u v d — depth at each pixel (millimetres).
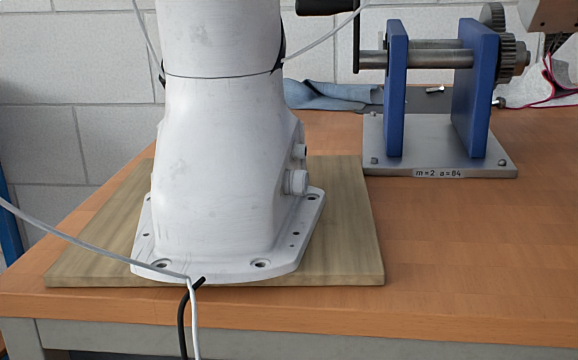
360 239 480
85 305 437
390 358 425
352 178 611
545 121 834
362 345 424
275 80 485
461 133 715
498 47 641
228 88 459
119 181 659
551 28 857
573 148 718
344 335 422
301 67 1131
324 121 870
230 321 425
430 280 440
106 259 461
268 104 477
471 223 530
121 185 613
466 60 646
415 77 1111
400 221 538
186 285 440
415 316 402
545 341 397
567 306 402
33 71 1209
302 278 433
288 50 1121
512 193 592
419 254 478
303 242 462
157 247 447
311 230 491
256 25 451
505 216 541
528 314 395
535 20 843
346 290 430
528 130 795
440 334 406
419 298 417
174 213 430
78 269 447
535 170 651
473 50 647
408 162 655
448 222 533
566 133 777
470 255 474
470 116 657
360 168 639
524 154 703
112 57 1174
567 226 518
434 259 470
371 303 413
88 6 1135
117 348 457
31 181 1326
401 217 546
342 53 1109
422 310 403
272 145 463
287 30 1105
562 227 516
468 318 397
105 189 637
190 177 434
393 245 494
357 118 881
